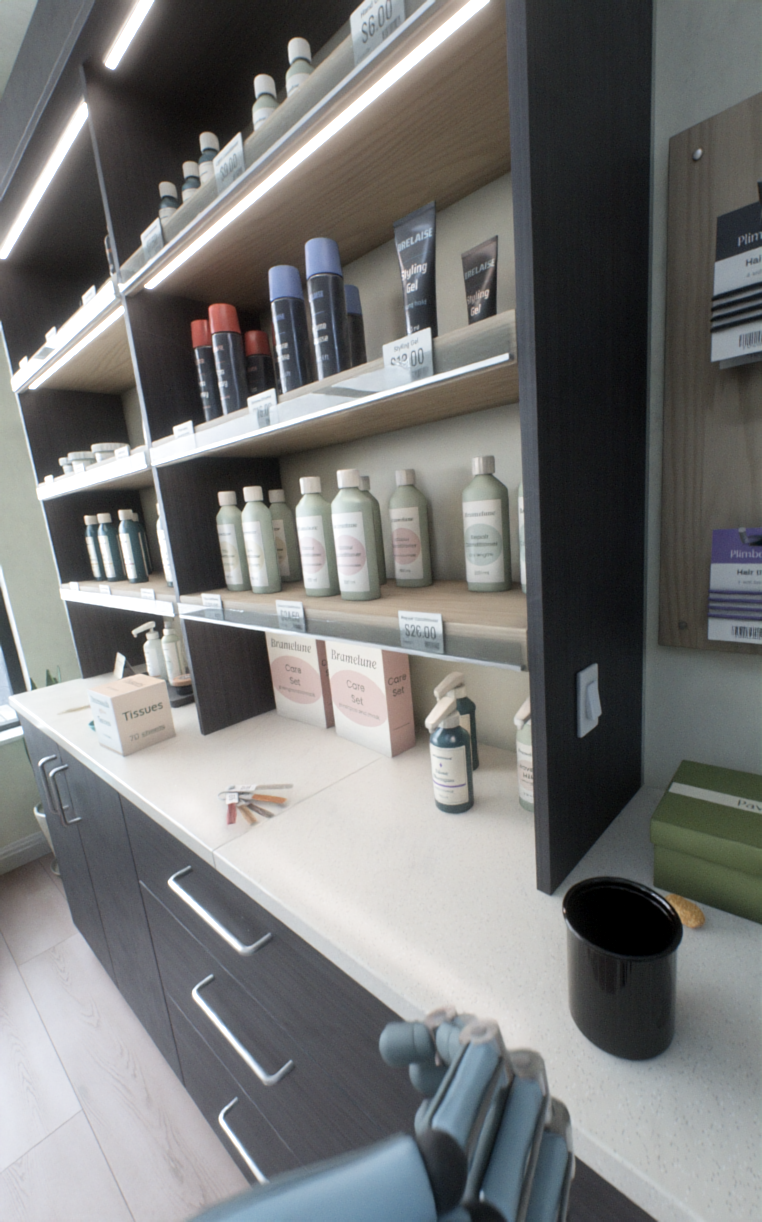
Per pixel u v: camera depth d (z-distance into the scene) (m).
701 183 0.571
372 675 0.925
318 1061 0.656
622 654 0.672
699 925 0.510
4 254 1.376
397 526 0.867
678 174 0.583
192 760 1.001
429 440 0.893
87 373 1.409
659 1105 0.374
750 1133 0.354
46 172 1.085
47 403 1.517
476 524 0.750
